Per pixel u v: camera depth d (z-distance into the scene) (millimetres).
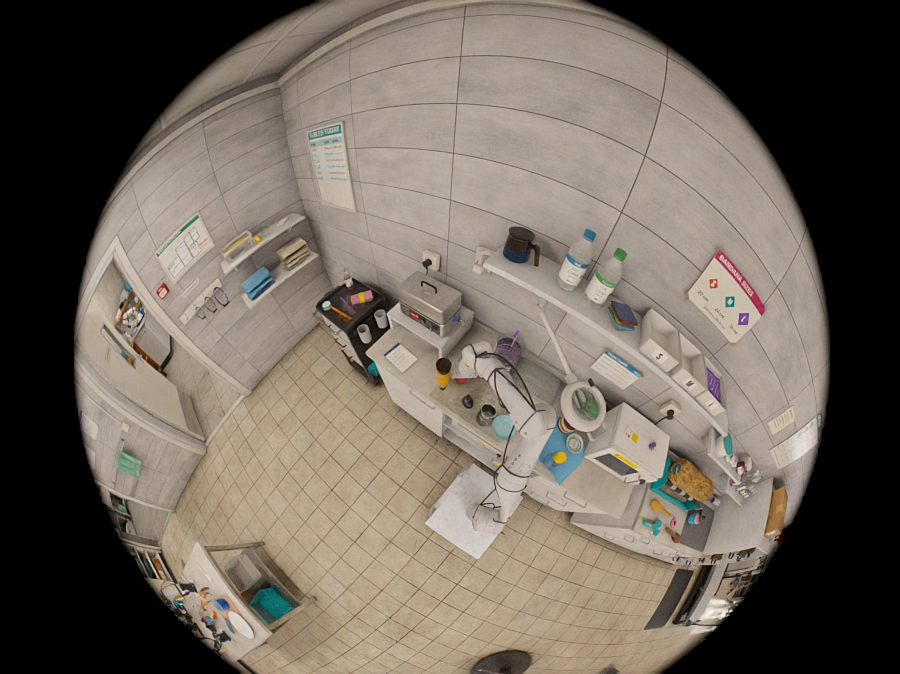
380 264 1416
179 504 928
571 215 581
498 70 300
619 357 822
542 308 726
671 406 715
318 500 1439
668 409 735
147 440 639
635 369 788
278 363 2051
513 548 1349
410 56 313
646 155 293
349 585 1084
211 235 861
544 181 548
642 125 231
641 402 876
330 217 1340
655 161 287
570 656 584
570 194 532
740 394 418
